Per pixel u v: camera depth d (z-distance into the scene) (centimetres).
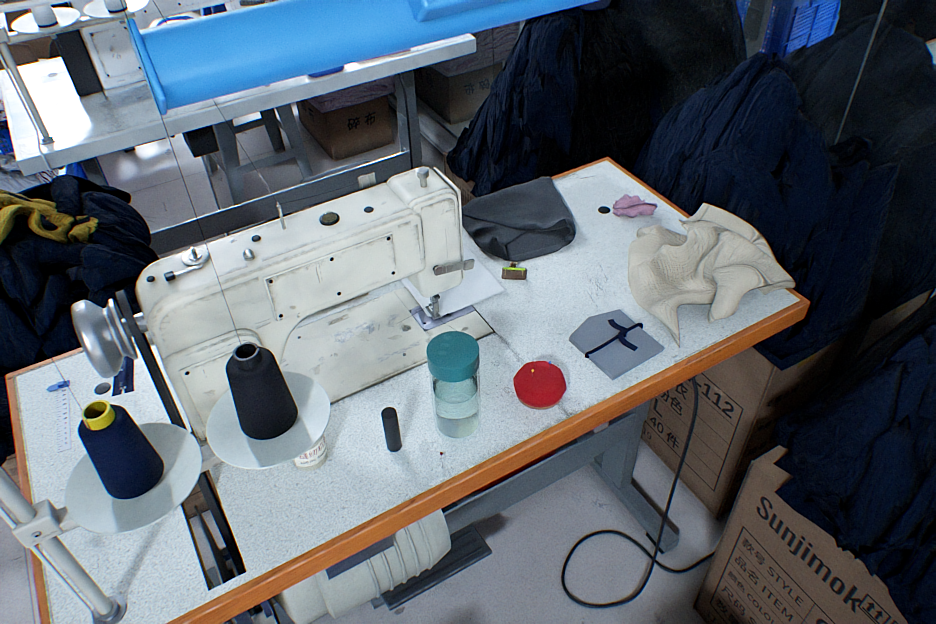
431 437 103.2
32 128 173.1
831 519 108.0
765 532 126.6
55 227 137.1
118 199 154.4
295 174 295.4
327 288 99.4
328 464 100.3
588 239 135.6
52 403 109.9
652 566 153.9
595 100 167.3
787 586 126.4
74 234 137.4
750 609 139.8
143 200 284.7
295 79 188.4
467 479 98.3
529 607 161.8
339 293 100.9
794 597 125.8
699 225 131.4
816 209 122.7
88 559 90.9
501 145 175.6
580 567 168.3
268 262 93.1
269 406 75.3
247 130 323.1
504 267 126.8
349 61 59.6
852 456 106.1
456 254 109.7
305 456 96.7
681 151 142.4
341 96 280.2
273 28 55.2
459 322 119.9
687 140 140.5
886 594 106.3
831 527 109.6
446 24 61.5
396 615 161.3
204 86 54.2
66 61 177.5
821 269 126.5
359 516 94.3
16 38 152.8
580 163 170.8
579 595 163.4
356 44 58.4
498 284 126.2
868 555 103.4
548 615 160.3
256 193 286.1
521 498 175.8
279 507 95.6
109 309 90.2
